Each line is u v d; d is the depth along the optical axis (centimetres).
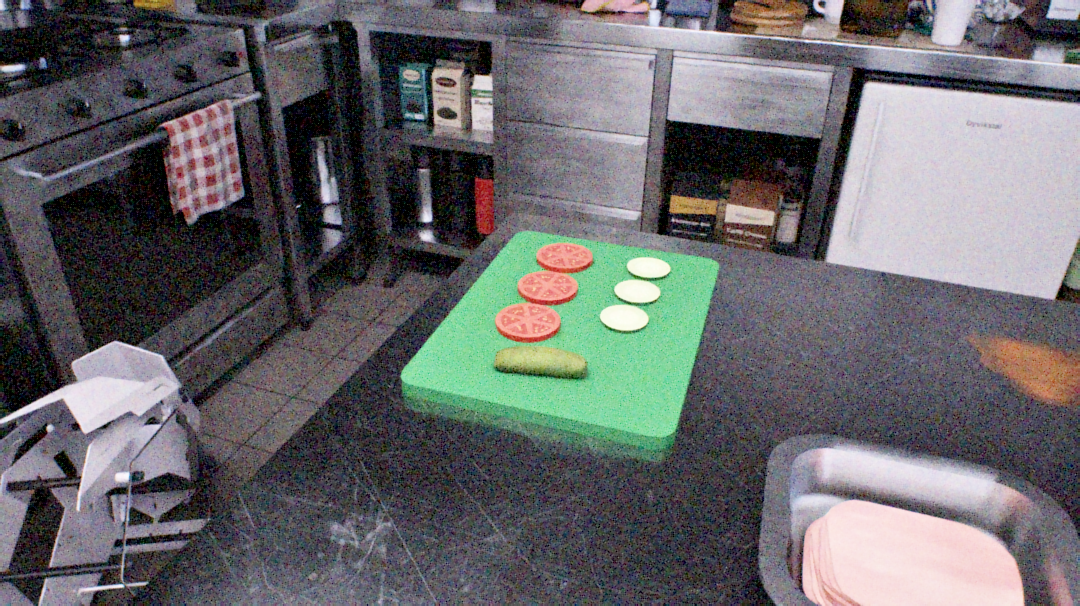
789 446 50.8
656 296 72.6
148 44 167.0
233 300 201.3
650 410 58.4
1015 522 47.6
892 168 184.9
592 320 69.5
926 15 195.0
